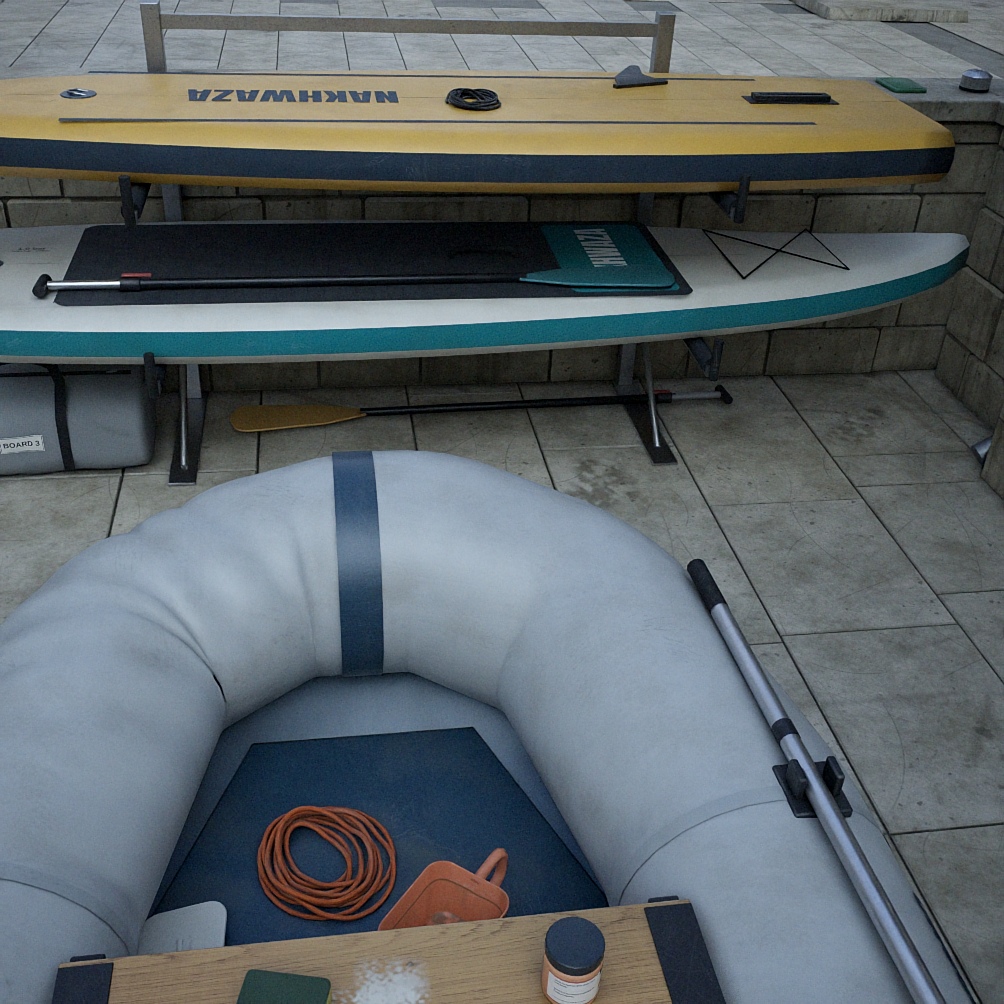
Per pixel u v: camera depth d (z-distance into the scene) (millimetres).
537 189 2857
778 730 1569
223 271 3142
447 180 2802
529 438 3760
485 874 1707
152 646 1728
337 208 3647
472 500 1922
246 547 1858
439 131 2788
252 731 2049
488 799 1962
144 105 2854
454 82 3204
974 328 4004
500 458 3644
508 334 3063
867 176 2995
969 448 3855
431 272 3205
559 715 1738
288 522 1880
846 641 2951
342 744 2054
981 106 3759
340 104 2948
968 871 2346
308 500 1899
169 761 1647
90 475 3452
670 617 1769
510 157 2787
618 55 8786
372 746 2054
